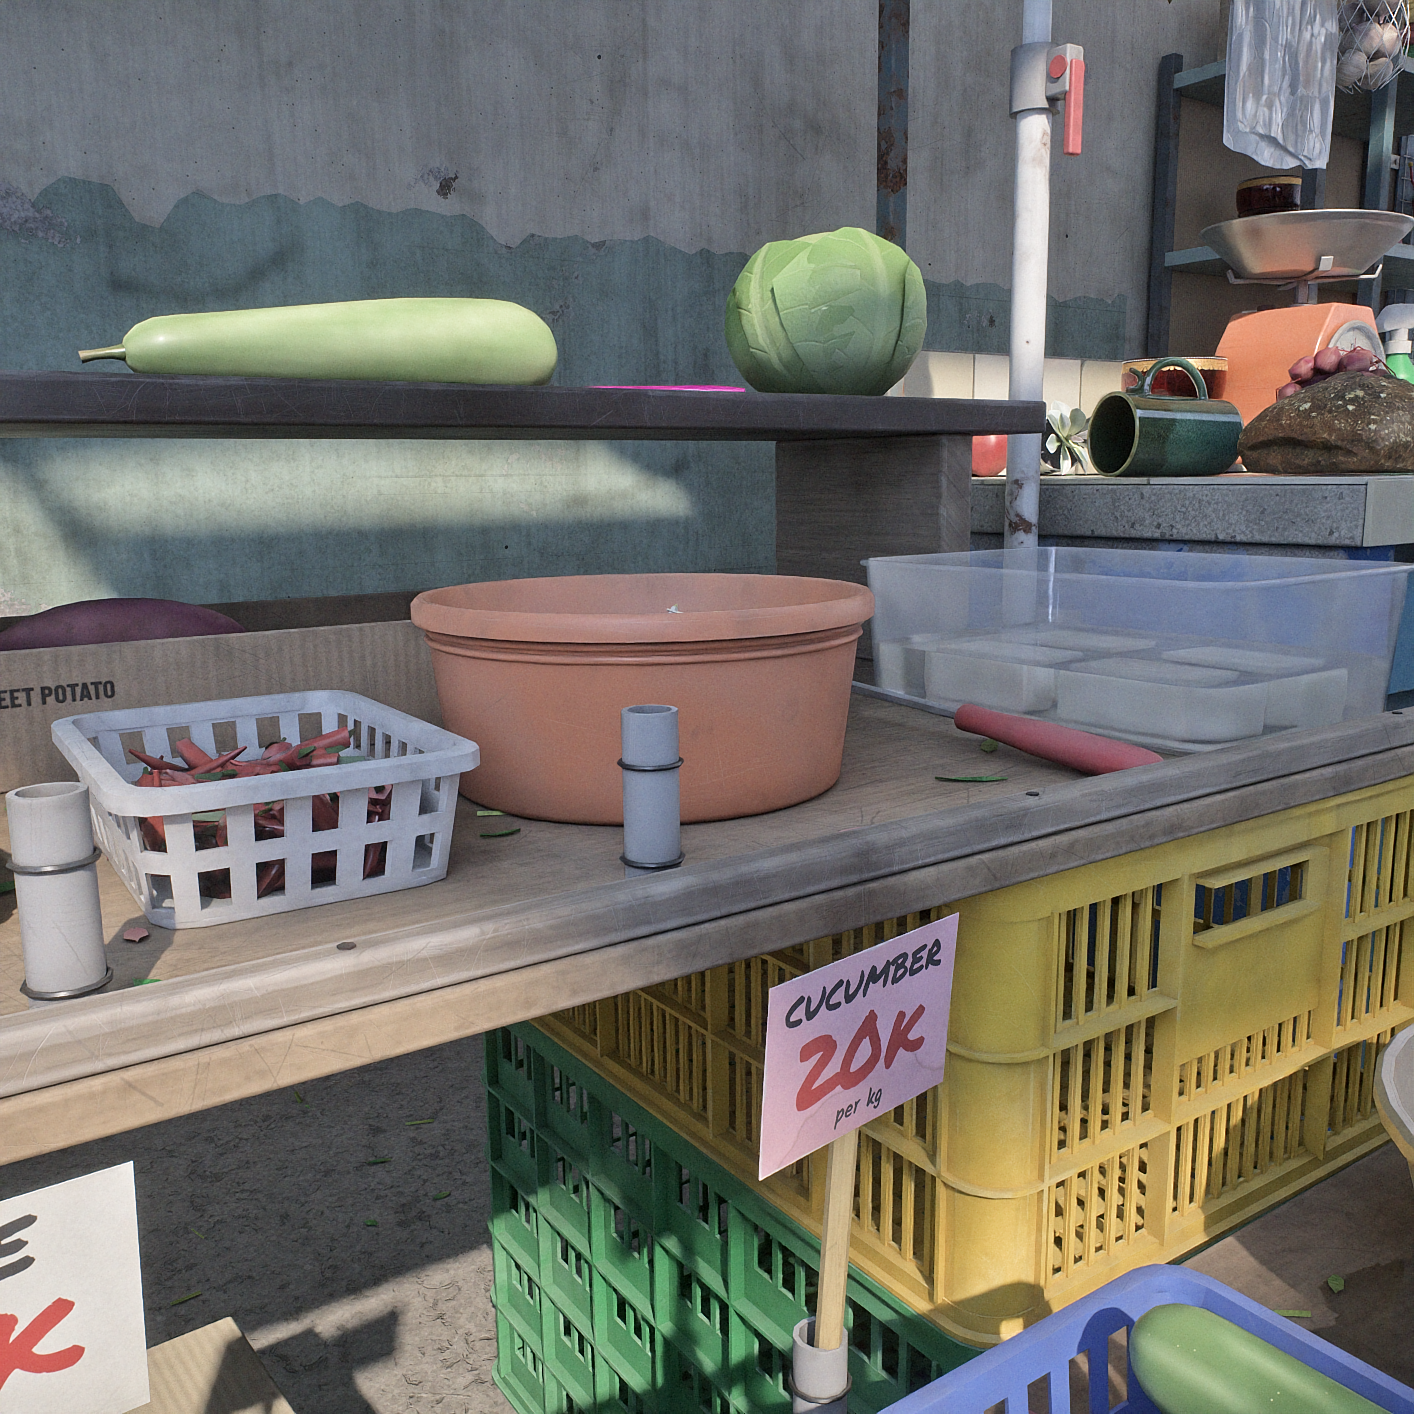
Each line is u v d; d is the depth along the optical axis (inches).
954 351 61.50
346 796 19.20
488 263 72.81
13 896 20.10
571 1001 17.23
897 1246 26.81
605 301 77.37
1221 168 107.63
